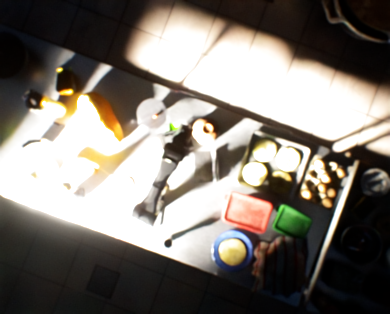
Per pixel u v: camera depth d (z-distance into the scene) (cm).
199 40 250.8
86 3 252.0
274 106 249.1
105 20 251.6
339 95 249.1
